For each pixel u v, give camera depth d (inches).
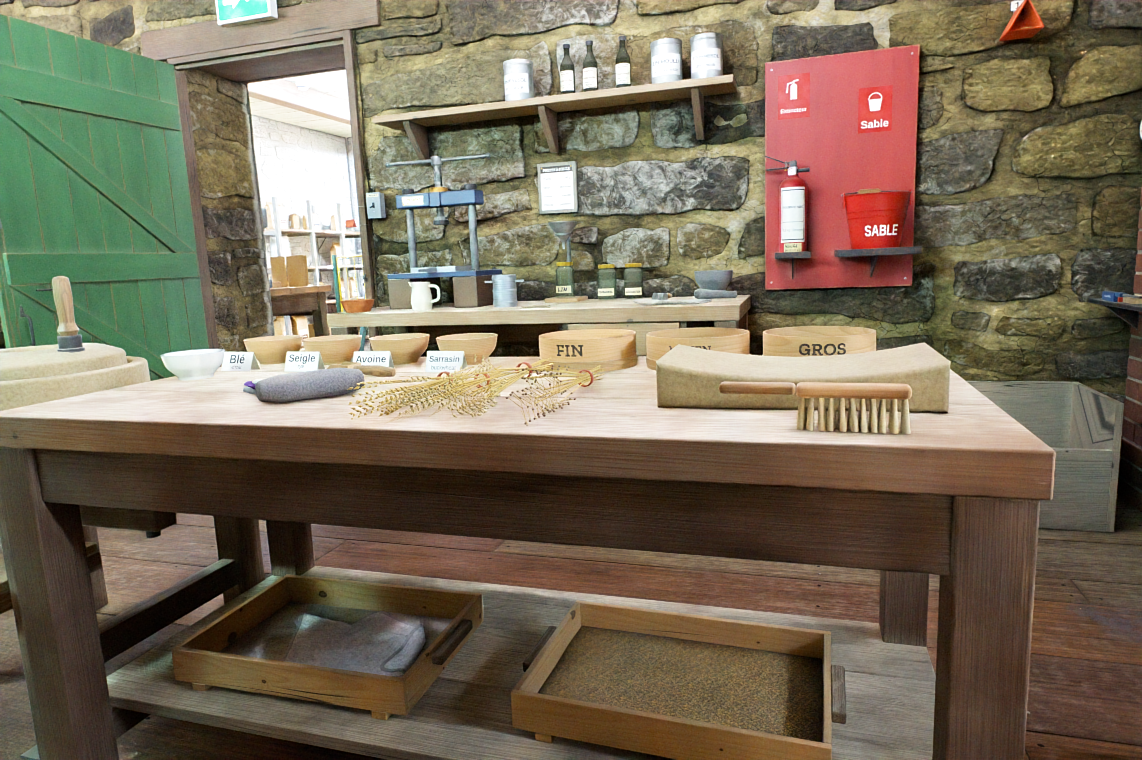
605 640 56.03
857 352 49.63
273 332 178.12
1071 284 106.82
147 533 65.96
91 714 52.16
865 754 44.24
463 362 58.57
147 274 140.24
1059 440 108.79
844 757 44.06
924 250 111.97
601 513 36.51
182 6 144.22
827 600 80.12
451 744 46.85
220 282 161.70
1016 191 106.94
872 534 32.67
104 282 132.54
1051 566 85.99
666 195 121.69
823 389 33.63
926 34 106.86
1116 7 99.35
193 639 55.79
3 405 59.51
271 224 315.42
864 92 109.45
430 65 131.15
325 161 366.44
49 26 155.22
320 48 138.30
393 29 131.91
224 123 162.46
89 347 67.85
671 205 121.73
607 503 36.32
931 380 36.30
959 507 30.85
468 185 119.62
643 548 36.13
